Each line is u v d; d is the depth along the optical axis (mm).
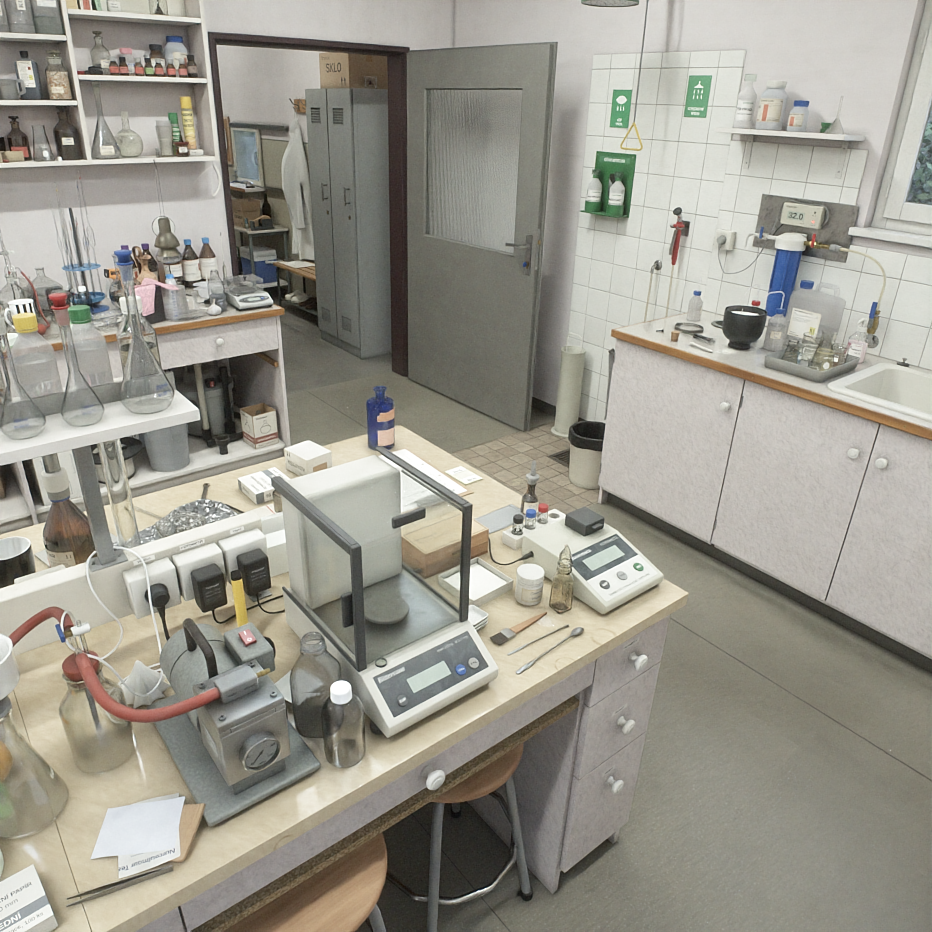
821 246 2823
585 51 3559
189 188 3660
